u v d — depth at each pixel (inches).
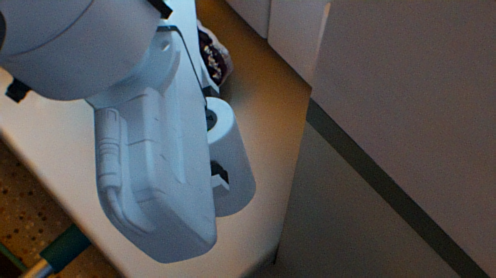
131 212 16.41
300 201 21.01
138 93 17.83
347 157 16.86
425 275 17.79
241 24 28.78
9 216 64.67
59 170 26.47
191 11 21.01
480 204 13.91
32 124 26.93
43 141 26.76
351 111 15.41
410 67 12.82
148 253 18.18
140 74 18.00
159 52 18.02
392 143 14.96
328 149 17.42
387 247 18.44
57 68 15.41
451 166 13.84
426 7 11.48
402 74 13.14
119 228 17.26
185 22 20.42
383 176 16.11
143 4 15.86
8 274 60.21
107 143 16.40
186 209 17.53
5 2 13.70
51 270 36.81
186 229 17.49
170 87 18.75
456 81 12.09
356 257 20.47
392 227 17.48
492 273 15.24
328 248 21.72
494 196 13.38
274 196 26.72
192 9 21.12
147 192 16.62
